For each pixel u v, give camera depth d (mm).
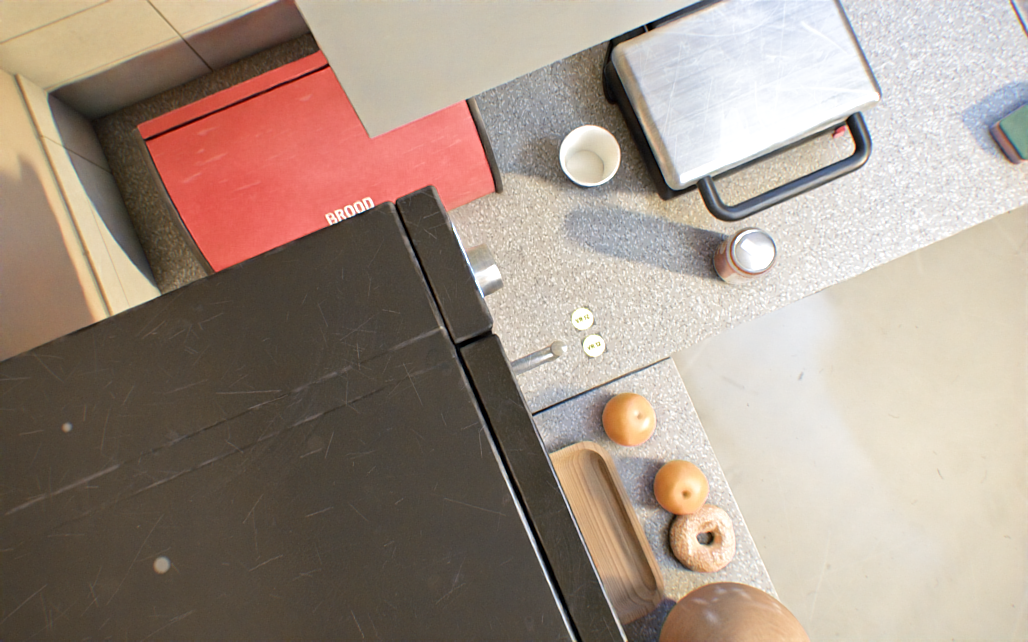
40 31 1184
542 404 1432
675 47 1352
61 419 717
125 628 703
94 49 1275
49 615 704
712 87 1347
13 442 715
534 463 715
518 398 719
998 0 1486
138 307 725
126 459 714
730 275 1386
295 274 726
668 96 1346
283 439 715
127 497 712
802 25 1355
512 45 830
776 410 2333
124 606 704
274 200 1304
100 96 1408
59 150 1284
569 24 839
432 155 1328
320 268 726
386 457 713
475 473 712
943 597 2293
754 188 1461
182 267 1452
